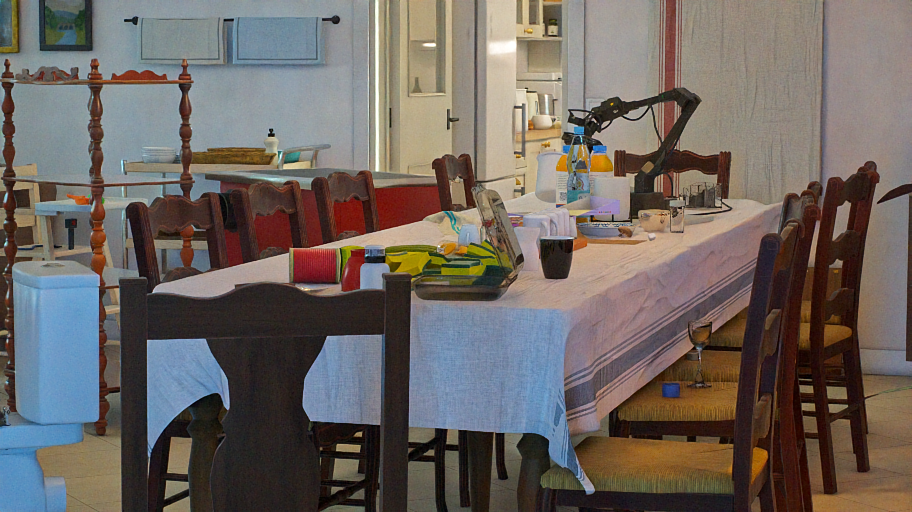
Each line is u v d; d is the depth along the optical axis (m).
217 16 9.370
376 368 4.386
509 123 10.828
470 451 5.457
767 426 4.303
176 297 3.203
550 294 4.700
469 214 6.992
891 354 8.660
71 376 5.073
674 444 4.507
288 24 9.201
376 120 9.217
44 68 7.351
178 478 5.004
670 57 8.744
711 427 5.018
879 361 8.676
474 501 5.468
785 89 8.623
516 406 4.297
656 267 5.146
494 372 4.299
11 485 5.175
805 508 5.961
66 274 5.047
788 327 4.977
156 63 9.391
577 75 8.927
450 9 10.125
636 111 8.882
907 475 6.542
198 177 9.461
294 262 4.899
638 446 4.495
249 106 9.364
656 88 8.771
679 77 8.741
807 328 6.533
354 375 4.402
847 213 8.675
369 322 3.269
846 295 6.425
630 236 6.281
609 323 4.671
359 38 9.182
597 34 8.900
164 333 3.210
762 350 4.151
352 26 9.199
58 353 5.055
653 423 5.025
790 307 4.971
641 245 6.022
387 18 9.291
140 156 9.531
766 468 4.470
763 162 8.674
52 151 9.650
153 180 7.370
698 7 8.694
